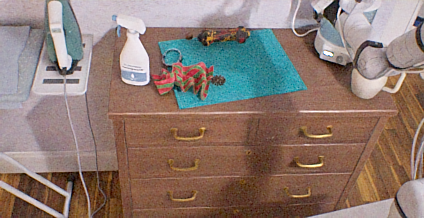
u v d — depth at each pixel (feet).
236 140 4.896
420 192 3.110
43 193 7.023
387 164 7.920
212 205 5.806
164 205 5.700
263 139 4.922
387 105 4.740
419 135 8.459
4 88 4.445
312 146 5.084
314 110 4.611
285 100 4.681
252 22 5.586
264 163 5.239
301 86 4.829
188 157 5.039
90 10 5.272
